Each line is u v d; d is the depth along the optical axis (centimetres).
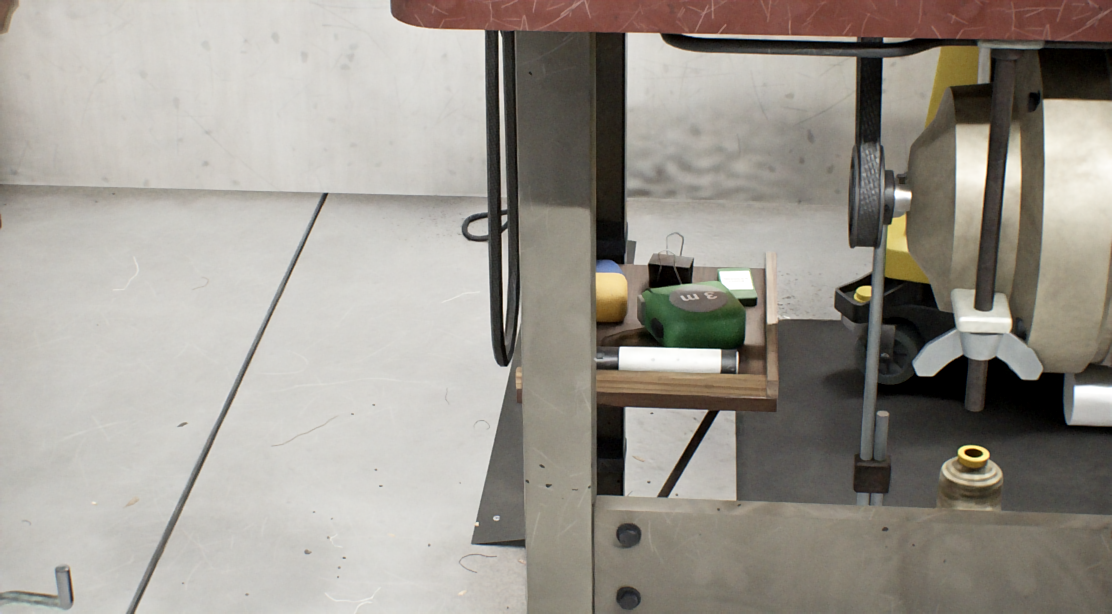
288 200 258.6
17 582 184.2
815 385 213.7
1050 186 103.4
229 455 203.4
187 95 256.5
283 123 257.0
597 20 100.5
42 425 209.2
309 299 233.8
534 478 130.6
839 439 203.9
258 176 260.6
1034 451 201.3
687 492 196.1
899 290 209.6
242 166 260.2
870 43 100.9
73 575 185.1
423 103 254.0
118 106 258.1
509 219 156.2
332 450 204.0
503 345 148.7
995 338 106.8
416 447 204.3
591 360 126.6
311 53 252.4
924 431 205.0
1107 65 106.1
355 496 196.3
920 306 209.8
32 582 184.2
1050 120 104.1
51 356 222.4
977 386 108.8
